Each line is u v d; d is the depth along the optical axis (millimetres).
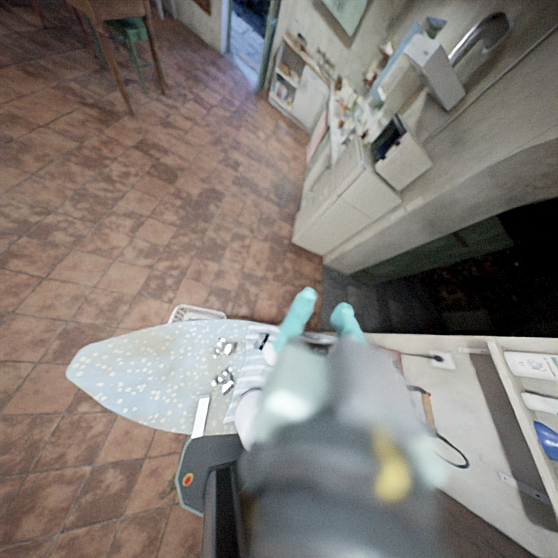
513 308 3058
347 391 54
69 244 1004
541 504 454
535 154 725
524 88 778
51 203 1026
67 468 732
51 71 1303
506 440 541
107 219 1151
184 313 1193
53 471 711
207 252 1445
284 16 2421
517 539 469
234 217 1728
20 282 852
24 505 650
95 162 1238
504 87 857
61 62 1370
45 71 1279
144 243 1218
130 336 422
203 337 506
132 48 1422
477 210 1076
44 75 1266
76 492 720
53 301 889
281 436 56
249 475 87
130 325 1019
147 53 1935
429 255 1608
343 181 1179
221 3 2387
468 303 3616
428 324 3224
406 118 1501
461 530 478
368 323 2245
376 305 2501
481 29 924
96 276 1017
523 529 466
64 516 685
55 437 743
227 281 1445
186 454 778
